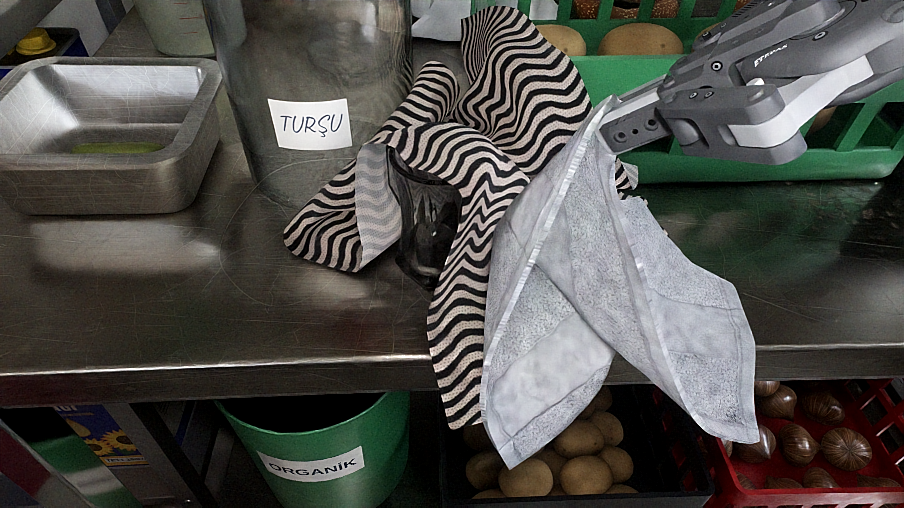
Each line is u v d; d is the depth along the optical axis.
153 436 0.903
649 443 1.029
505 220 0.347
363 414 0.725
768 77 0.210
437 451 1.047
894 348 0.397
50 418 0.490
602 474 0.928
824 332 0.401
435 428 1.079
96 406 0.945
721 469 0.849
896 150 0.498
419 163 0.367
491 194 0.379
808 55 0.192
